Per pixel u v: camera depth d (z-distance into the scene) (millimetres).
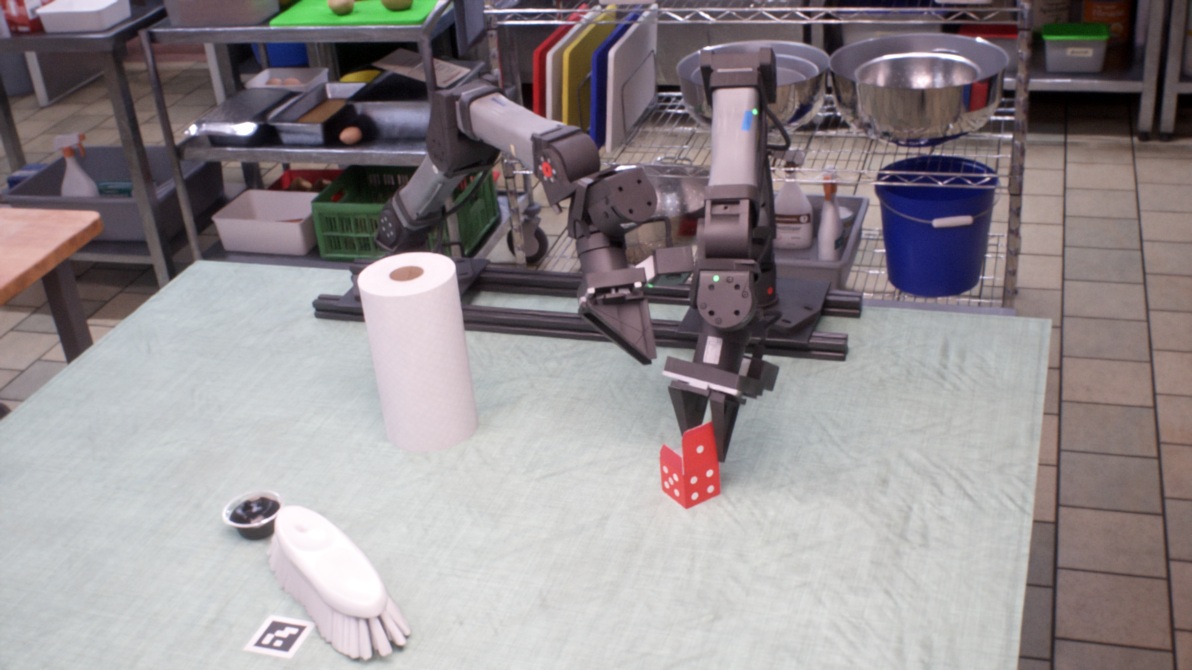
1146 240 3803
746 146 1640
